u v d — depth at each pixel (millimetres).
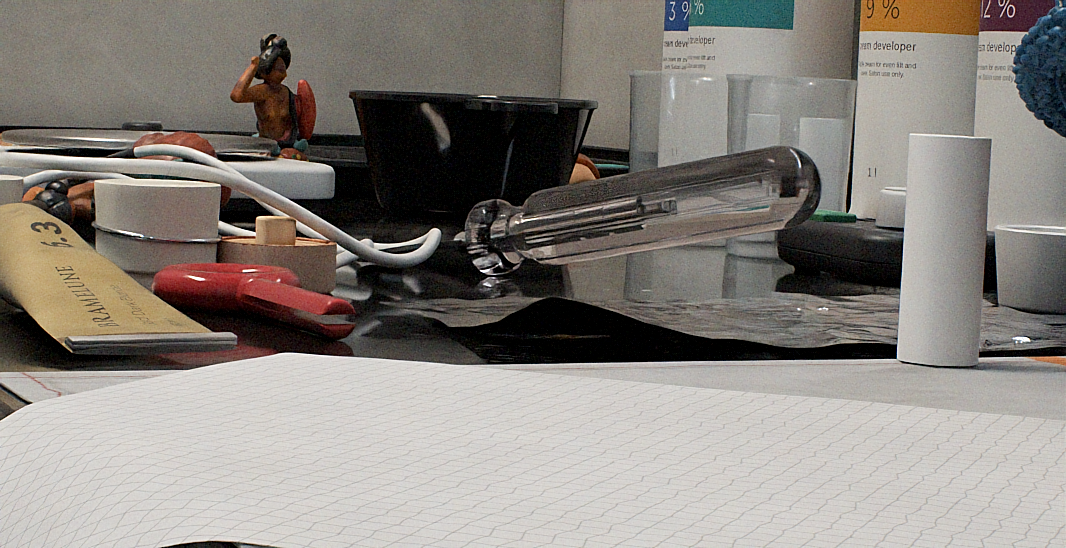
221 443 410
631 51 1518
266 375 509
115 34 1479
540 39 1609
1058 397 534
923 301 584
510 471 397
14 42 1451
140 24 1485
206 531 336
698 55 1111
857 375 561
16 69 1454
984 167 582
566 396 497
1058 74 557
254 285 634
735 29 1092
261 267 671
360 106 1136
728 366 567
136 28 1485
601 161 1478
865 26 1043
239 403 466
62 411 443
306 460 398
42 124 1465
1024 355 634
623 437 441
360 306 688
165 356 547
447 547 331
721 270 889
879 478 405
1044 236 757
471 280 794
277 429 433
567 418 463
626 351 602
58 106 1468
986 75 946
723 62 1097
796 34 1087
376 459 402
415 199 1124
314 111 1252
